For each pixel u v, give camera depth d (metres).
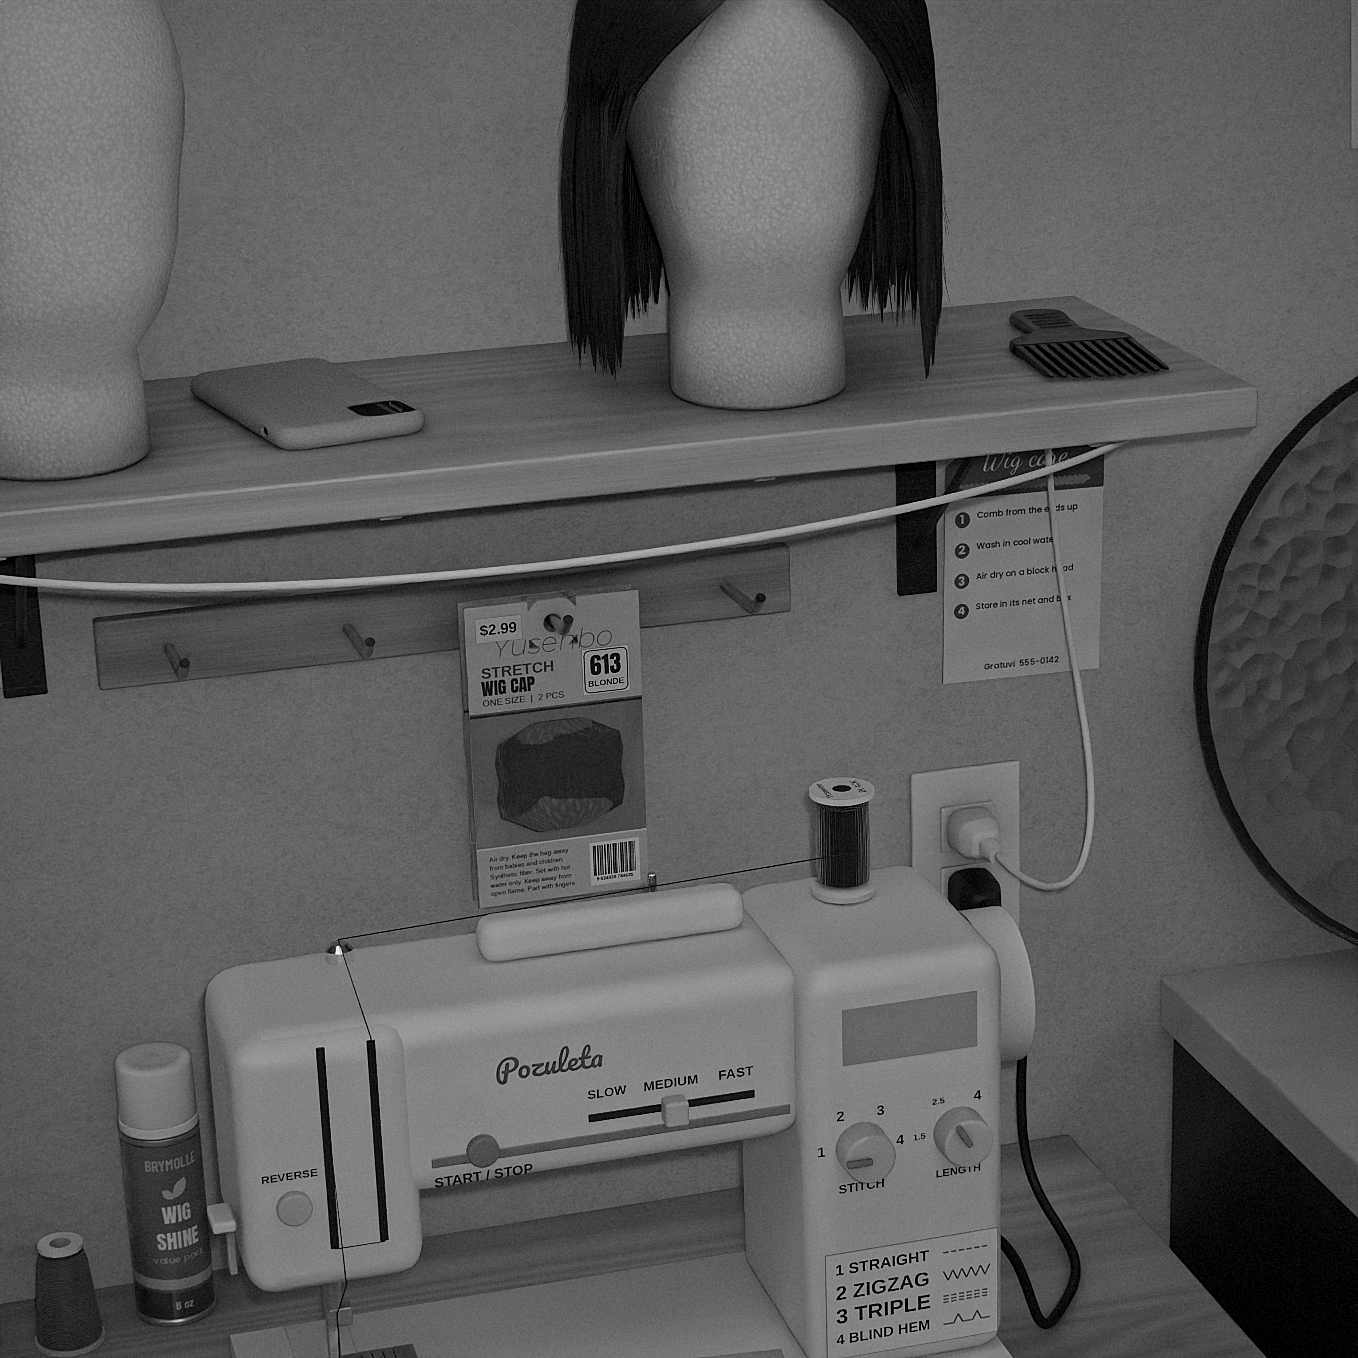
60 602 1.782
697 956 1.593
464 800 1.882
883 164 1.710
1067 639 1.860
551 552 1.851
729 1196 1.994
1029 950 2.015
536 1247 1.940
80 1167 1.885
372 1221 1.553
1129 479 1.937
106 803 1.824
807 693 1.921
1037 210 1.870
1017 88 1.844
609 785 1.852
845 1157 1.585
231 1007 1.561
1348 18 1.887
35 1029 1.853
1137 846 2.014
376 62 1.741
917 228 1.597
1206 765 1.966
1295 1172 1.889
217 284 1.754
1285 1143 1.886
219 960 1.871
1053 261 1.882
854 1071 1.589
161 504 1.525
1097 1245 1.920
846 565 1.904
